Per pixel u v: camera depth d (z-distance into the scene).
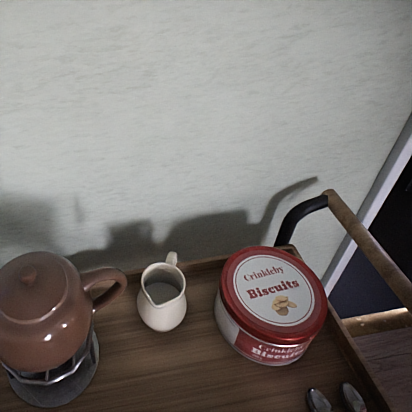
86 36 0.454
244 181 0.655
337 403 0.524
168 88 0.516
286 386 0.543
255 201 0.693
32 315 0.438
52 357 0.448
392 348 1.228
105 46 0.465
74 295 0.468
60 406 0.538
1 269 0.501
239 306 0.546
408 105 0.601
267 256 0.604
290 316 0.532
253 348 0.551
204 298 0.647
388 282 0.526
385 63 0.544
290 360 0.559
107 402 0.539
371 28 0.505
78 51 0.464
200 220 0.704
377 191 0.705
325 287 0.904
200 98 0.534
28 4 0.421
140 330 0.612
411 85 0.577
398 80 0.567
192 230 0.719
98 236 0.689
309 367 0.560
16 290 0.455
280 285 0.567
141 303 0.582
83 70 0.481
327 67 0.533
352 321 1.295
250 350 0.558
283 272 0.582
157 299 0.612
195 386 0.549
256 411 0.522
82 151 0.561
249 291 0.562
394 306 1.329
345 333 0.566
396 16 0.499
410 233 1.547
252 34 0.484
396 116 0.612
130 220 0.674
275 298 0.552
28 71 0.470
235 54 0.499
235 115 0.562
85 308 0.477
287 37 0.494
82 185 0.604
